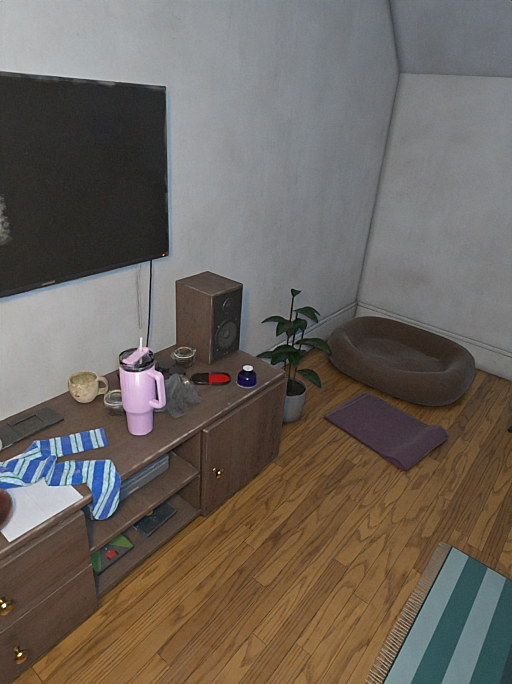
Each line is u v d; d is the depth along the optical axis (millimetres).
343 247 2872
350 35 2157
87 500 1133
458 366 2546
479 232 2670
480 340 2871
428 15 2274
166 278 1784
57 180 1216
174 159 1613
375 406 2441
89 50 1258
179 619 1398
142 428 1331
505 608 1502
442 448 2203
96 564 1380
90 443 1289
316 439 2192
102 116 1251
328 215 2587
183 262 1825
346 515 1800
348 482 1958
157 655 1305
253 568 1568
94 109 1226
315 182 2365
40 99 1114
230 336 1745
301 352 2216
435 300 2967
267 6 1698
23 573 1035
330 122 2280
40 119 1130
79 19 1211
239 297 1704
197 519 1730
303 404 2264
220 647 1336
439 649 1372
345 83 2263
